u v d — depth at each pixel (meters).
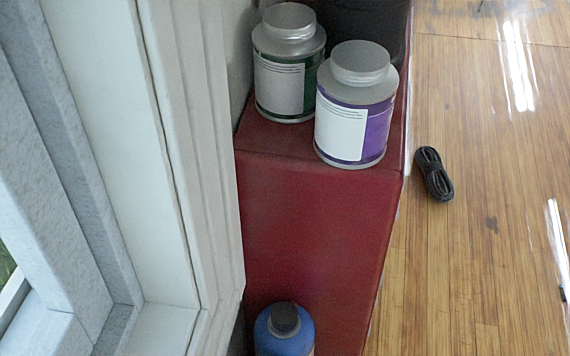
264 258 0.602
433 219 1.047
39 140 0.327
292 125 0.528
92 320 0.432
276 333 0.608
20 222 0.328
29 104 0.315
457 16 1.571
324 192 0.506
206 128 0.391
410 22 0.669
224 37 0.454
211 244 0.465
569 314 0.906
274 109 0.520
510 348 0.864
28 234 0.336
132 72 0.302
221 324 0.537
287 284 0.632
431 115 1.263
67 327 0.396
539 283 0.948
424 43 1.473
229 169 0.459
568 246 1.003
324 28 0.529
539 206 1.070
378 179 0.482
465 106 1.286
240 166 0.502
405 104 0.558
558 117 1.258
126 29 0.282
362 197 0.502
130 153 0.351
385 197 0.496
